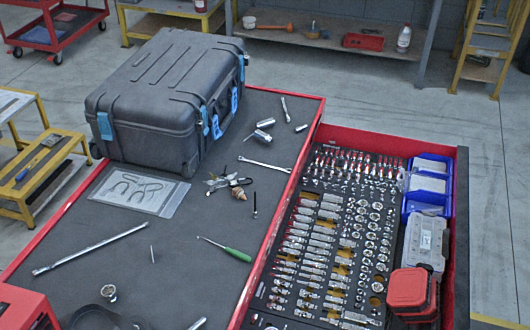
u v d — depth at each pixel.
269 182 1.493
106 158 1.562
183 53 1.628
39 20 4.435
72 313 1.144
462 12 4.142
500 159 3.224
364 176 1.740
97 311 1.148
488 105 3.714
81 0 5.191
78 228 1.345
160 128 1.396
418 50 3.905
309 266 1.436
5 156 3.208
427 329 1.320
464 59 3.984
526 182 3.055
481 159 3.222
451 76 4.039
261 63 4.180
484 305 2.376
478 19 3.908
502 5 4.017
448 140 3.376
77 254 1.261
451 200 1.587
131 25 4.732
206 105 1.456
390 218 1.577
